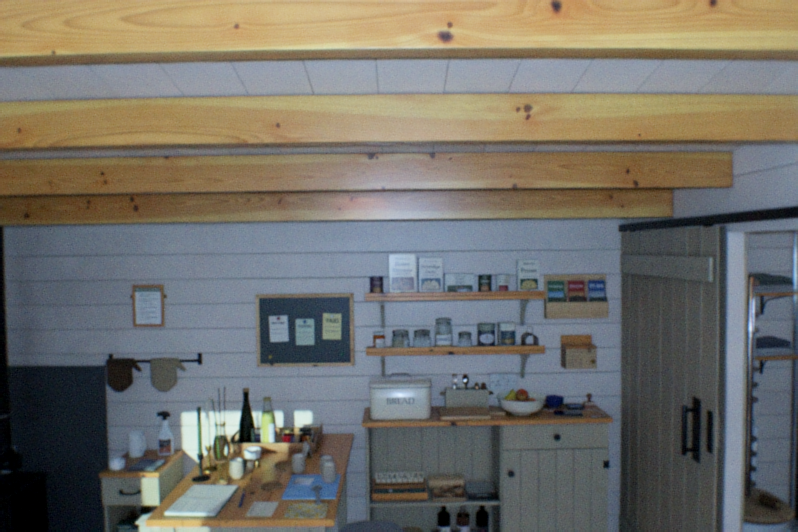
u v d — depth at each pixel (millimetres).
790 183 2101
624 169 2464
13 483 3216
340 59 1676
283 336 3711
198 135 1893
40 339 3702
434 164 2453
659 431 3085
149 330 3709
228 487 2856
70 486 3699
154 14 1325
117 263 3695
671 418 2950
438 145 2378
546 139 1908
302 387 3731
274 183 2447
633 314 3425
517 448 3428
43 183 2435
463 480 3668
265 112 1894
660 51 1364
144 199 2988
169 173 2440
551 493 3438
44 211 2983
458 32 1335
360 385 3734
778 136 1917
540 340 3741
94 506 3705
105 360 3710
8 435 3350
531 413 3544
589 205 3017
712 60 1697
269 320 3708
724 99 1911
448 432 3738
